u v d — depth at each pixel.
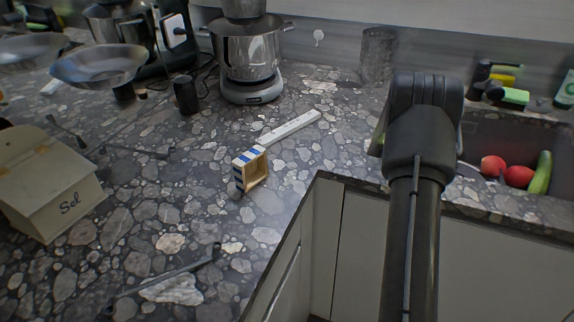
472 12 1.077
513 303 0.908
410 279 0.401
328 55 1.345
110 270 0.658
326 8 1.246
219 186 0.835
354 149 0.938
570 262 0.767
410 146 0.465
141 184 0.847
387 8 1.167
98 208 0.786
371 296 1.143
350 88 1.216
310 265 1.156
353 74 1.304
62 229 0.730
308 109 1.110
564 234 0.715
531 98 1.133
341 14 1.238
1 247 0.706
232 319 0.578
